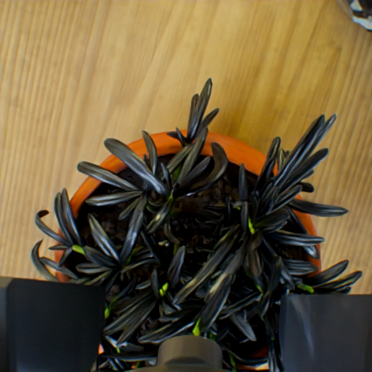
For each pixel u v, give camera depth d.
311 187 0.238
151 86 0.334
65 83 0.336
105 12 0.325
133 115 0.339
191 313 0.226
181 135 0.250
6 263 0.365
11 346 0.142
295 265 0.242
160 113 0.338
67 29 0.328
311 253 0.252
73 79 0.335
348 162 0.340
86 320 0.192
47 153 0.346
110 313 0.263
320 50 0.325
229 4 0.321
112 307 0.263
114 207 0.272
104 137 0.343
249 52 0.327
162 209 0.244
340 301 0.160
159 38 0.327
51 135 0.344
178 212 0.269
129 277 0.279
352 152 0.338
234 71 0.330
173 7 0.323
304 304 0.186
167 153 0.259
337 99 0.331
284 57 0.327
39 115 0.341
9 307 0.140
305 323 0.184
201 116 0.248
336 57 0.325
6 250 0.363
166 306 0.240
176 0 0.322
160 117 0.338
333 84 0.329
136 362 0.286
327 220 0.349
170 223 0.252
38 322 0.158
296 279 0.246
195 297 0.253
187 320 0.218
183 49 0.328
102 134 0.342
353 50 0.324
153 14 0.324
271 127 0.337
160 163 0.266
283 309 0.208
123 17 0.325
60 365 0.174
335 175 0.342
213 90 0.333
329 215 0.247
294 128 0.336
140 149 0.259
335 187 0.344
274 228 0.218
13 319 0.143
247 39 0.325
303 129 0.336
